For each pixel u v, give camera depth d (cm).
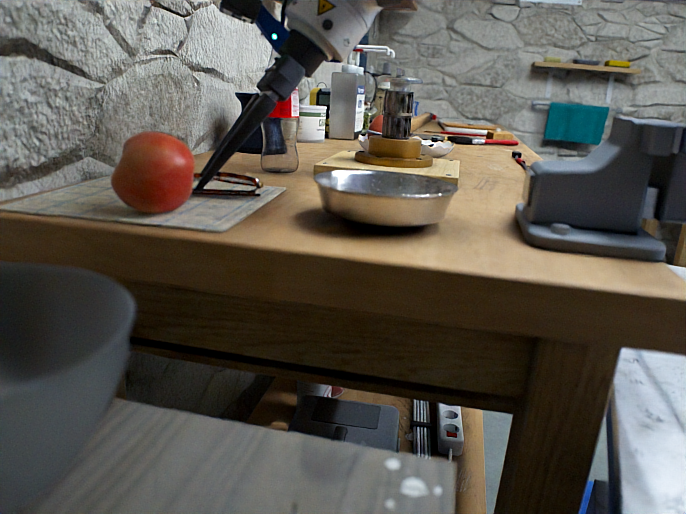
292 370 62.1
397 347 53.4
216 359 63.7
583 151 281.4
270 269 47.4
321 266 46.4
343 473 37.7
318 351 55.3
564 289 42.7
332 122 143.1
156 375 96.8
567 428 49.6
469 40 277.8
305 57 61.5
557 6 264.9
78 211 53.8
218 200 62.3
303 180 80.0
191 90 96.9
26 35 58.2
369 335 53.6
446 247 50.3
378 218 51.4
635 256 49.9
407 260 45.7
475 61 280.1
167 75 88.3
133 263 50.1
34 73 60.2
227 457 38.5
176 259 49.1
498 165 112.4
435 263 45.4
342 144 132.4
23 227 51.6
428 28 280.3
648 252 49.5
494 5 270.7
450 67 283.5
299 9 59.6
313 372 61.9
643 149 50.0
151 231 49.4
